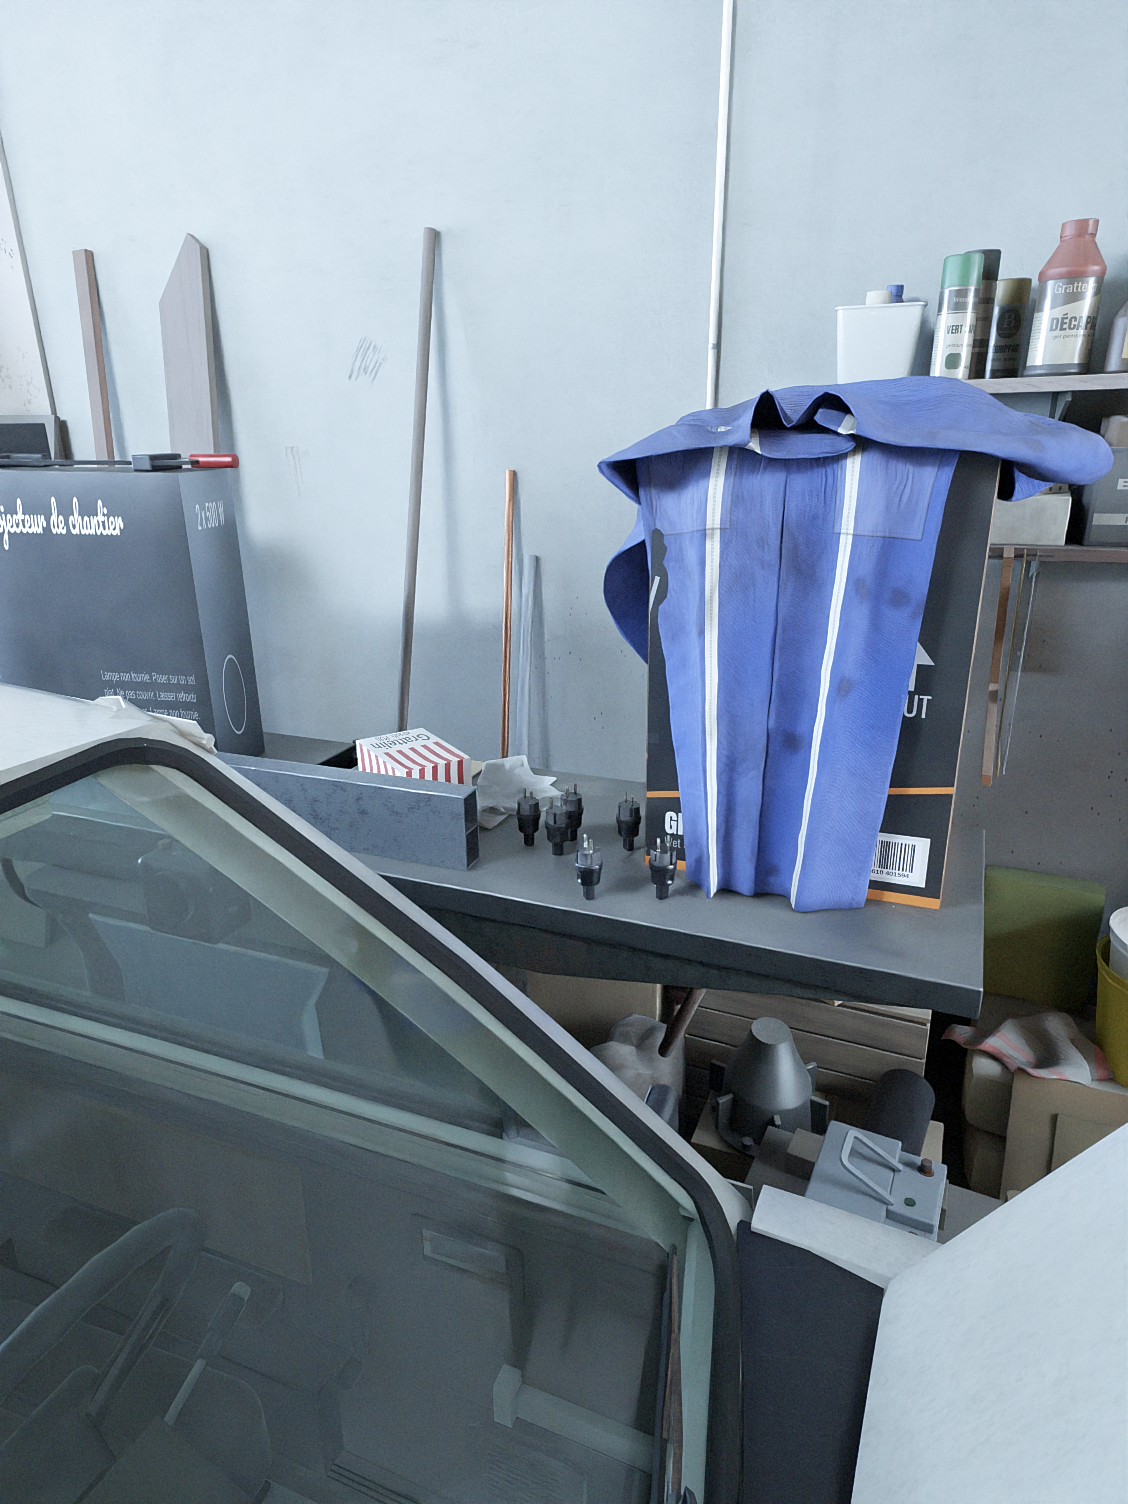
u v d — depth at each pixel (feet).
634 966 4.642
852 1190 4.676
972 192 6.126
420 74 7.209
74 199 8.711
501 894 4.701
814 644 4.247
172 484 5.645
